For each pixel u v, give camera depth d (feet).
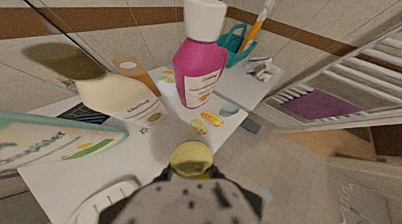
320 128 2.610
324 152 3.933
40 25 0.671
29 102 0.922
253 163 3.299
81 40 0.847
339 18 1.212
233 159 3.279
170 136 0.877
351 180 3.452
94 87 0.323
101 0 0.761
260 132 4.031
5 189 1.450
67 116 0.839
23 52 0.215
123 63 0.744
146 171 0.710
